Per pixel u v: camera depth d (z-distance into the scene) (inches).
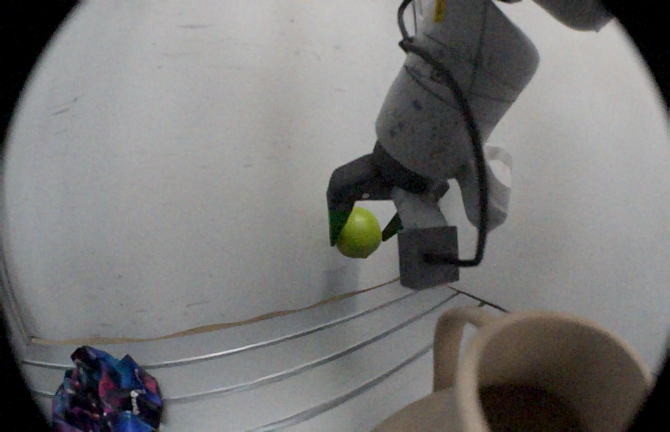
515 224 12.95
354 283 16.70
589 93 6.01
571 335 2.20
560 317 2.40
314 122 11.96
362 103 13.47
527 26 7.67
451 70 3.27
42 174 3.70
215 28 7.41
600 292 7.39
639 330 3.69
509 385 3.25
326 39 10.87
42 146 3.24
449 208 17.21
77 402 2.26
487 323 2.58
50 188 4.34
